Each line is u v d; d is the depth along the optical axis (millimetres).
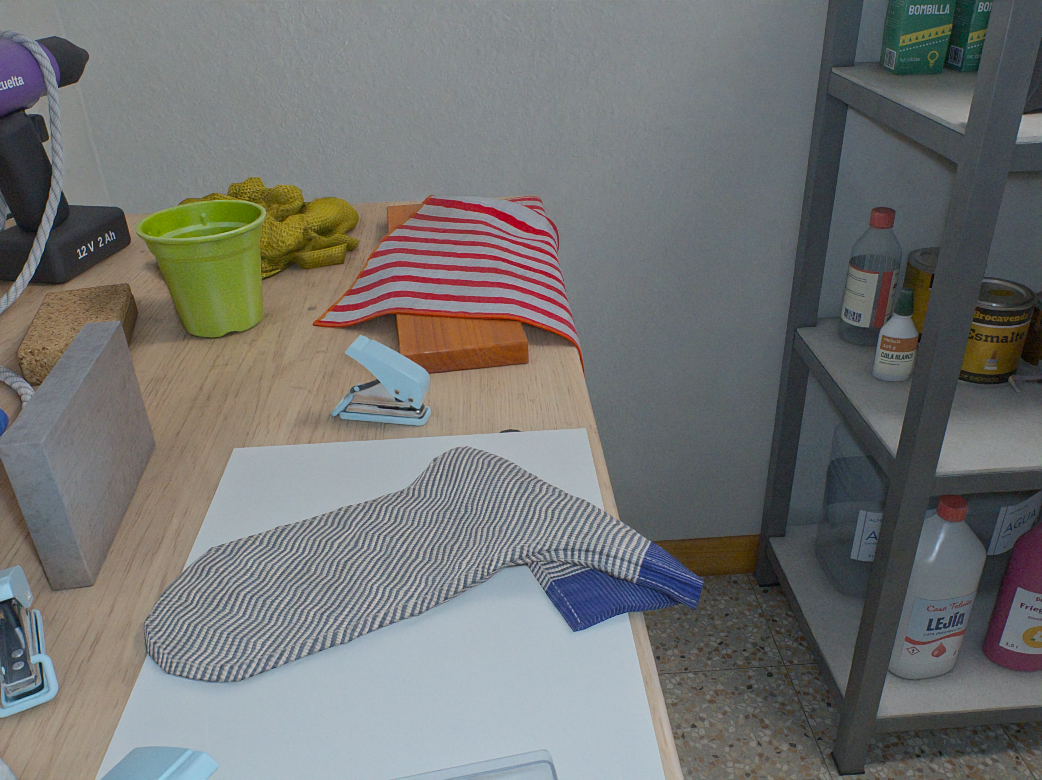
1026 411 1173
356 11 1194
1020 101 841
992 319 1183
